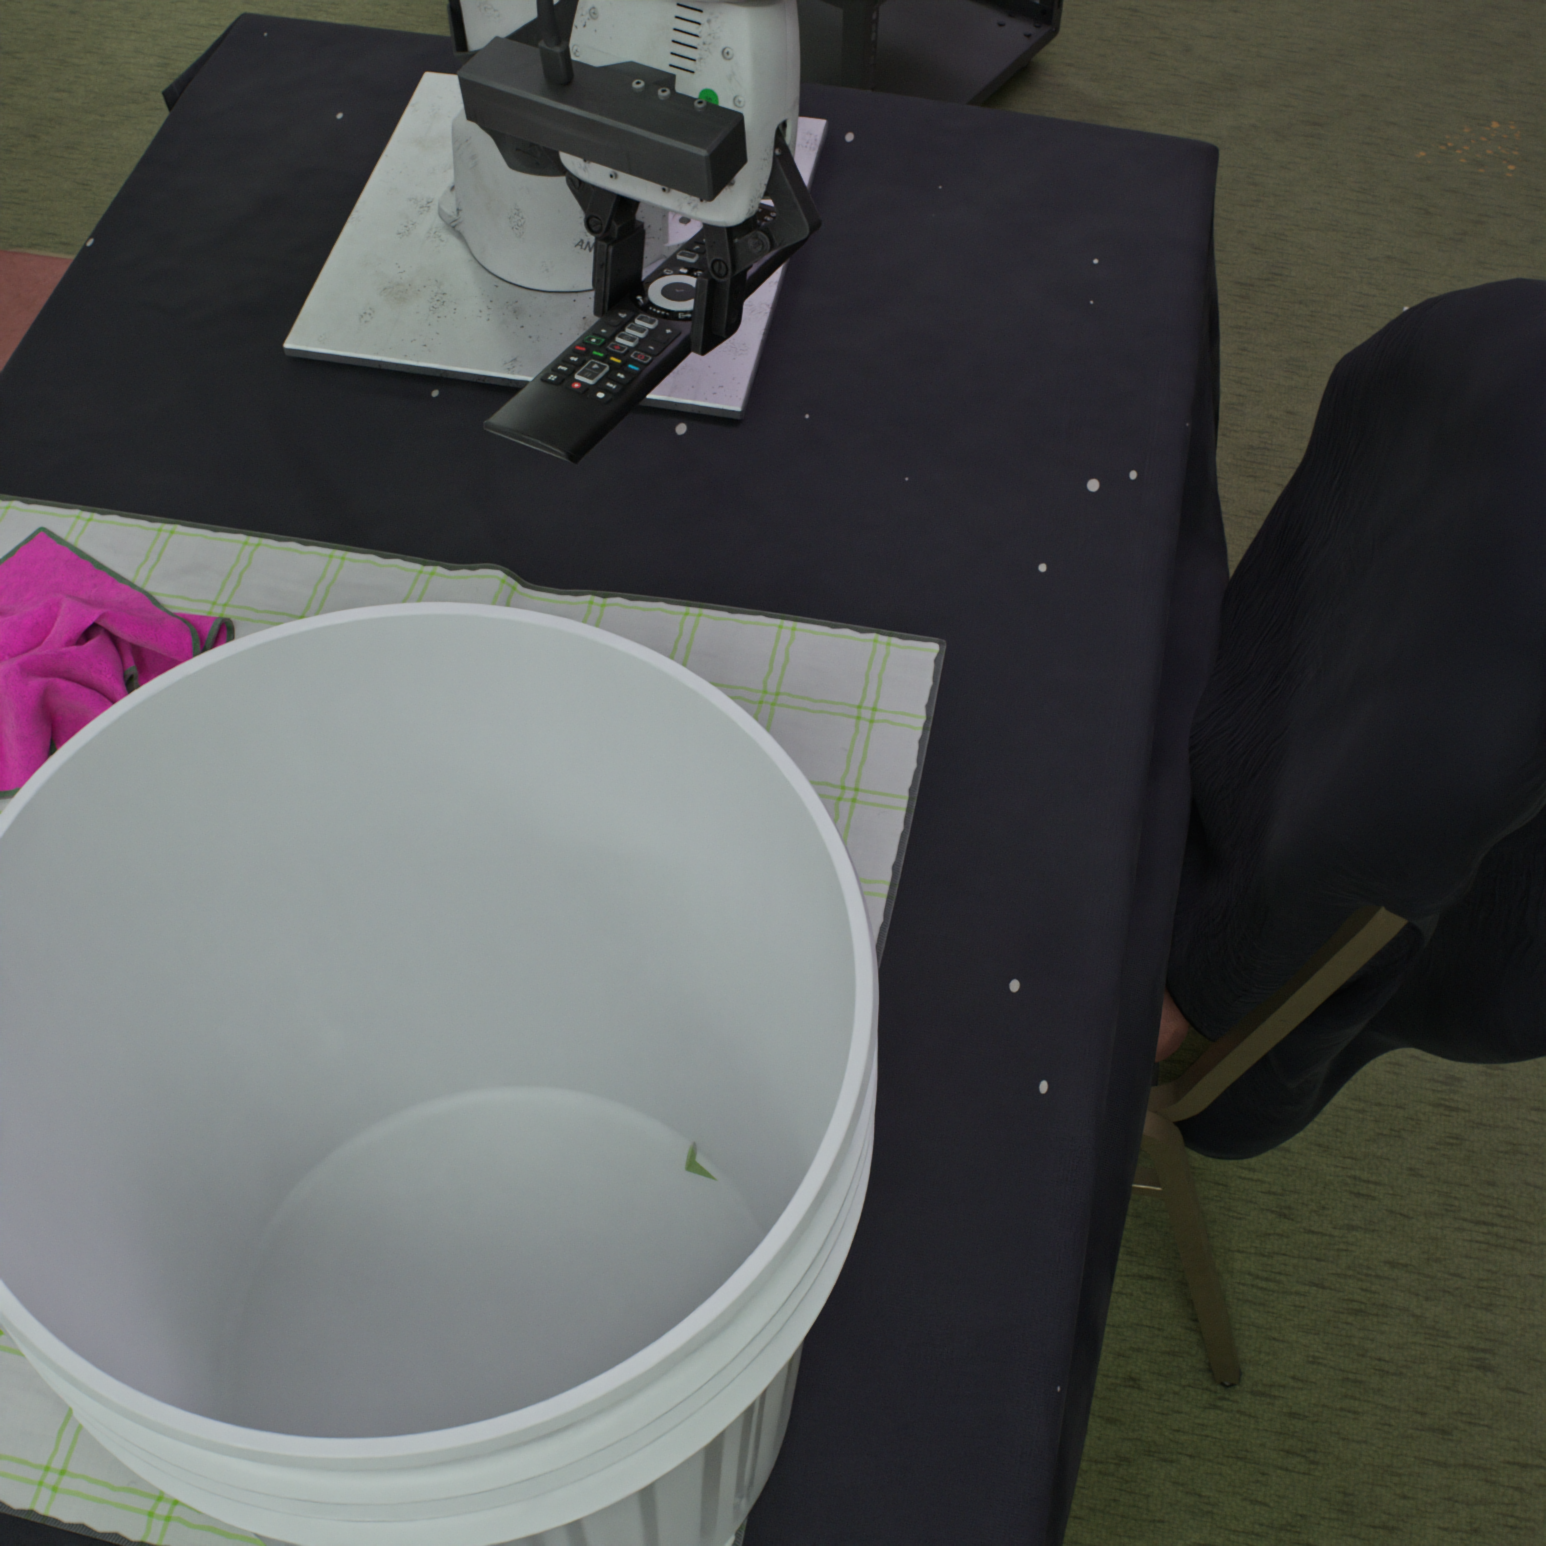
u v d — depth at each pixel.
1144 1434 1.610
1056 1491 1.149
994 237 1.360
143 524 1.194
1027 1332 0.902
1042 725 1.110
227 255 1.343
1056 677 1.130
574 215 1.265
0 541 1.185
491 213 1.285
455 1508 0.561
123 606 1.136
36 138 2.608
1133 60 2.729
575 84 0.788
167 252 1.345
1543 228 2.531
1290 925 1.131
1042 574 1.177
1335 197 2.557
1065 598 1.165
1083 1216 0.939
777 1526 0.853
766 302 1.298
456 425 1.247
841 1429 0.879
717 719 0.675
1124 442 1.240
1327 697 1.163
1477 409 1.053
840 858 0.634
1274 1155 1.759
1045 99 2.670
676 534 1.194
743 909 0.748
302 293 1.320
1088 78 2.701
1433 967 1.287
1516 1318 1.669
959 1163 0.954
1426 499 1.104
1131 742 1.102
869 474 1.225
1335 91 2.697
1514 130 2.656
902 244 1.355
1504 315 1.075
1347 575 1.203
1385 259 2.484
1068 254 1.350
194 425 1.245
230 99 1.449
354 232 1.338
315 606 1.157
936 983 1.014
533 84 0.790
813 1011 0.714
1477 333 1.087
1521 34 2.796
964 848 1.063
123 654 1.112
